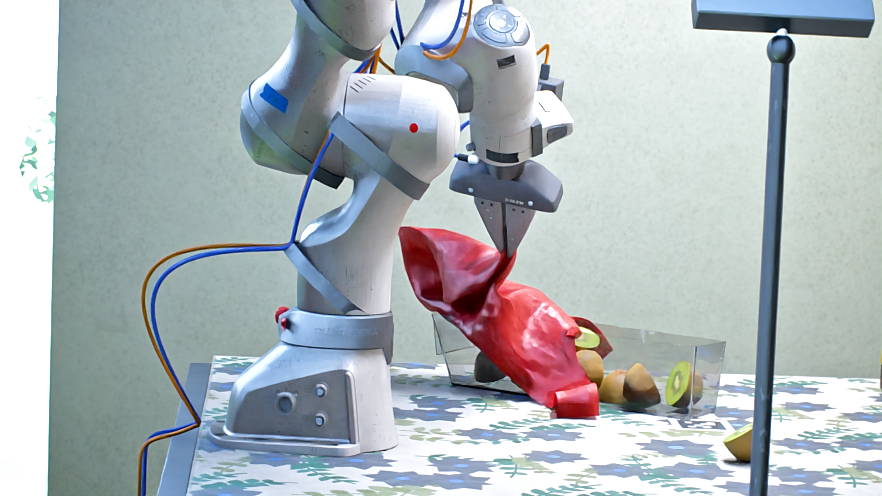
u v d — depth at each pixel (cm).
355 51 255.4
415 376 317.0
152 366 353.7
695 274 362.6
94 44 348.2
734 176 361.9
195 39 349.9
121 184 350.6
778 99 211.8
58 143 348.9
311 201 354.3
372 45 256.5
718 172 361.6
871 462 270.9
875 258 365.9
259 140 262.1
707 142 360.9
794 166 362.9
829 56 362.0
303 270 262.8
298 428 262.2
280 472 249.6
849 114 363.2
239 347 355.1
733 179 362.0
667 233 361.5
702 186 361.5
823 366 366.6
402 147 259.9
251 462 254.1
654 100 359.3
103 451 354.0
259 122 261.2
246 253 353.9
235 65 351.0
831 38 361.8
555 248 359.6
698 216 361.8
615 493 247.2
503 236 301.3
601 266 360.7
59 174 349.3
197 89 350.7
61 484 353.7
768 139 212.6
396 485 245.9
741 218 362.7
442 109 260.9
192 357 354.3
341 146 260.6
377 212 261.3
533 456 265.3
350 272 261.6
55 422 352.7
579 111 358.0
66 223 350.1
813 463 268.7
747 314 364.3
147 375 353.8
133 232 351.5
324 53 255.8
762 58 360.7
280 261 354.6
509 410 294.3
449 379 315.9
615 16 357.3
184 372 354.4
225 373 311.7
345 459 258.3
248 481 244.2
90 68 348.4
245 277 354.2
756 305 364.3
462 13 286.8
